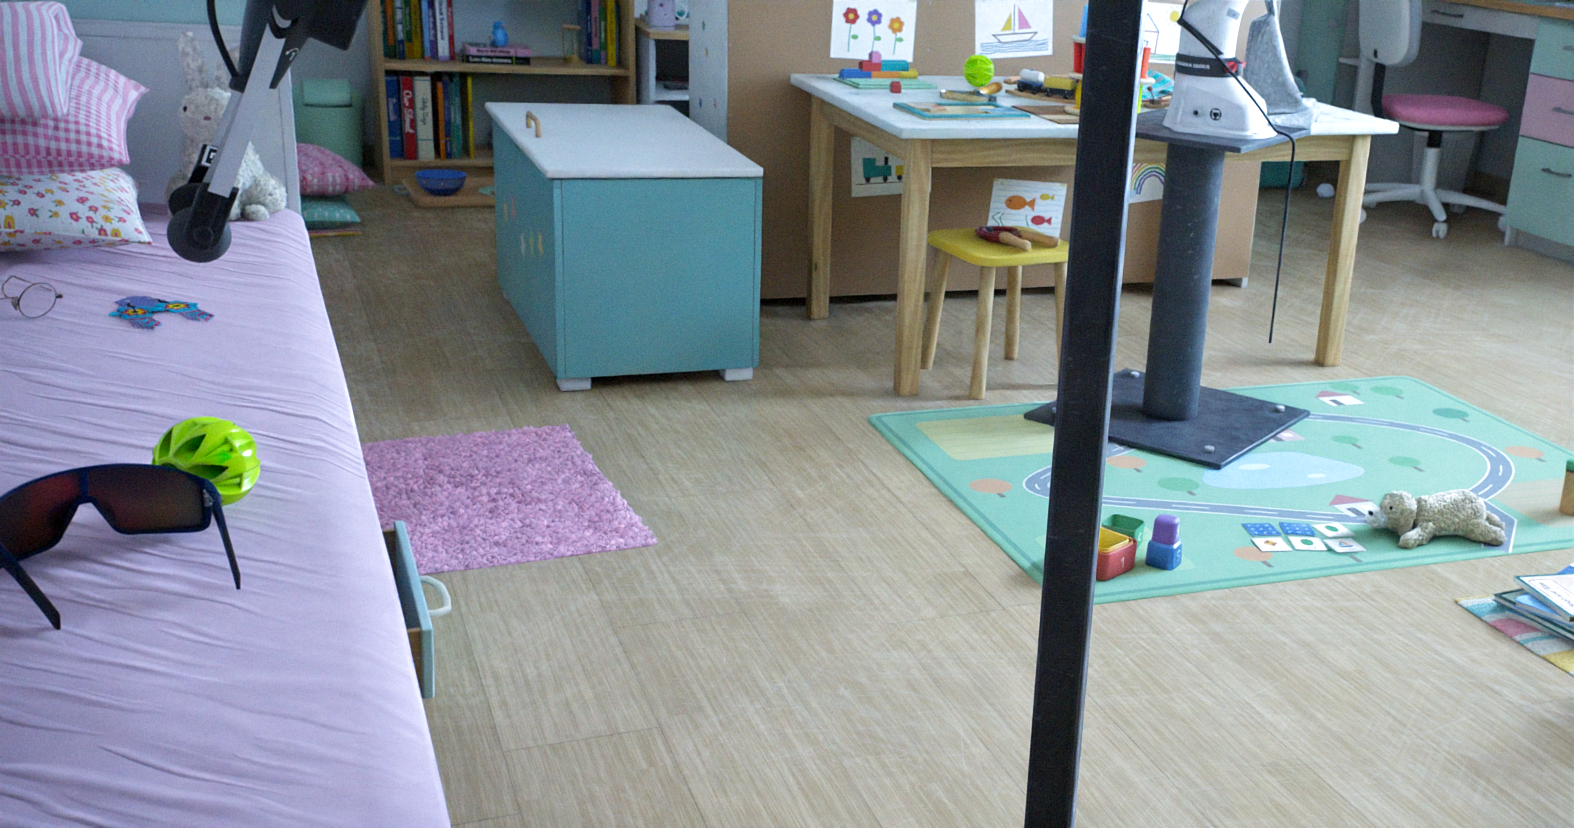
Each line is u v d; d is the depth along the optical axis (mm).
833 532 2872
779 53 4023
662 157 3535
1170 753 2234
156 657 1156
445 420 3289
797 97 4071
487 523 2812
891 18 4106
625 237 3443
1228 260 4700
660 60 5778
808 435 3334
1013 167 4353
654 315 3516
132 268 2067
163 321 1874
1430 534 2986
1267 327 4353
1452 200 5736
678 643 2447
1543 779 2246
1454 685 2483
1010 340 3904
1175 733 2286
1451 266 5172
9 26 1967
